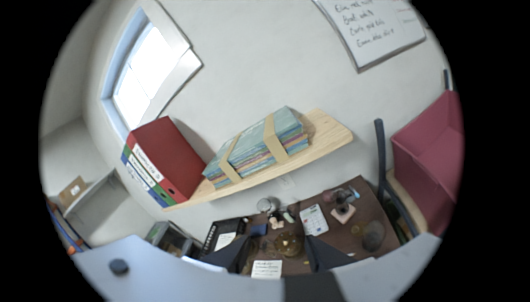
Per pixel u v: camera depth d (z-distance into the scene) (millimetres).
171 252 948
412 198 242
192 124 534
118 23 294
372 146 436
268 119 387
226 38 357
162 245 1040
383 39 221
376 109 366
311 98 411
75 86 429
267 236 557
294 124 244
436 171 183
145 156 348
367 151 451
